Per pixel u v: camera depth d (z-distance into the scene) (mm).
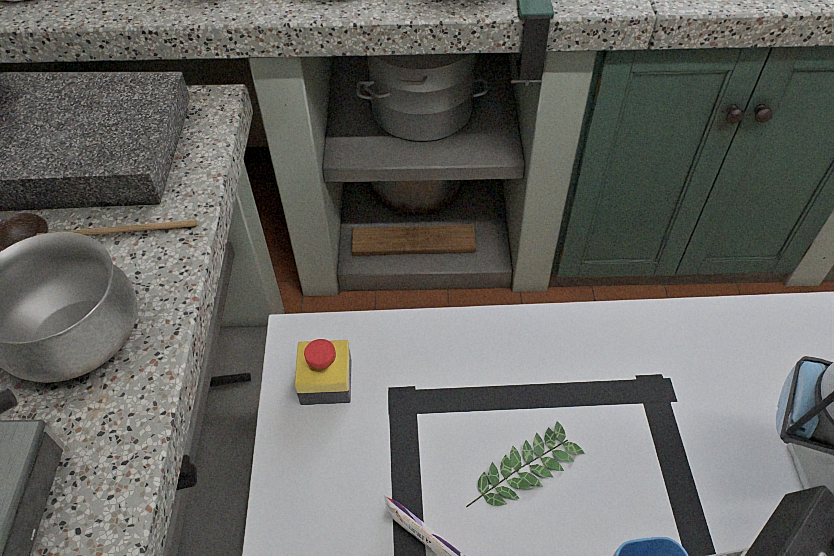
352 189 2123
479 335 1025
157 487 866
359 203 2086
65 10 1307
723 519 855
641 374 981
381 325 1038
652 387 968
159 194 1138
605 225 1748
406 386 974
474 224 2028
